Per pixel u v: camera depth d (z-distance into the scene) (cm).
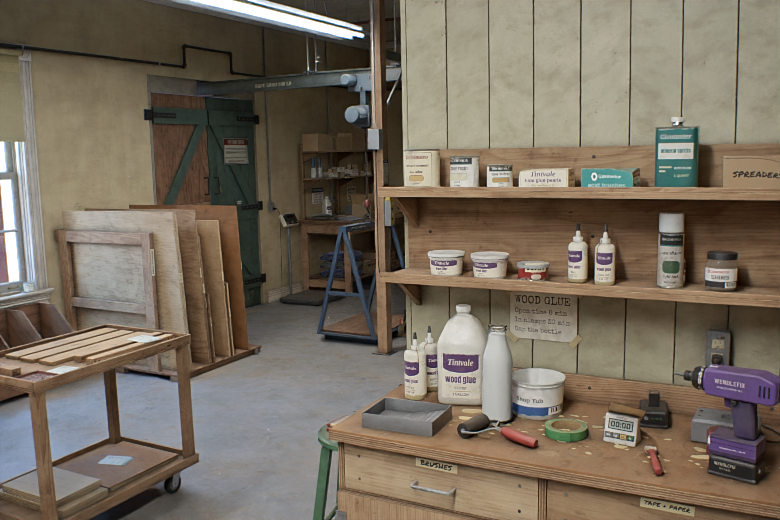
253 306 848.8
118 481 347.2
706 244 204.3
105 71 646.5
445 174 237.7
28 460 417.6
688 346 211.4
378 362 608.3
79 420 482.9
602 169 201.0
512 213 229.1
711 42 197.8
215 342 615.9
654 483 168.5
